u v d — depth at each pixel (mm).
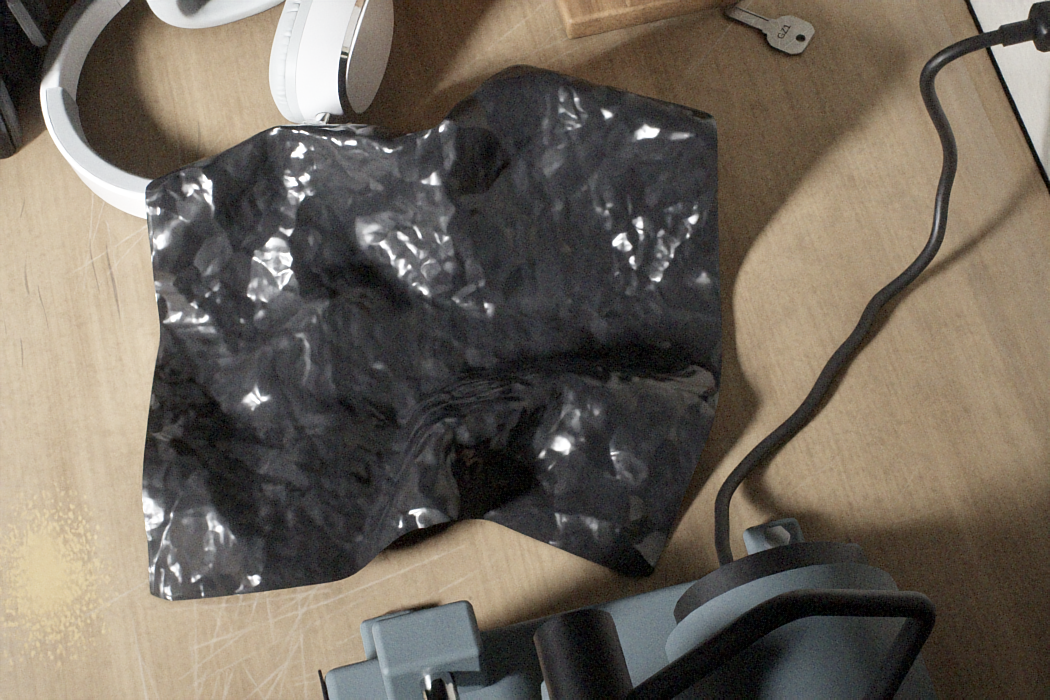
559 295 1175
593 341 1166
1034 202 1203
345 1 1192
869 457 1131
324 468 1115
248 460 1128
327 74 1186
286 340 1151
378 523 1094
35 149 1242
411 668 1001
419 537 1117
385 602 1100
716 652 751
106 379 1168
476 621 1013
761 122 1235
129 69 1267
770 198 1210
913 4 1272
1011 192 1207
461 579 1105
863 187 1212
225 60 1268
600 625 760
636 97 1138
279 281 1173
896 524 1112
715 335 1163
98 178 1195
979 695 1067
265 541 1093
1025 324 1166
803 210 1205
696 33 1267
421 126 1241
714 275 1177
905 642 841
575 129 1139
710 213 1166
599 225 1171
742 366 1159
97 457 1145
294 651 1089
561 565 1107
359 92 1210
